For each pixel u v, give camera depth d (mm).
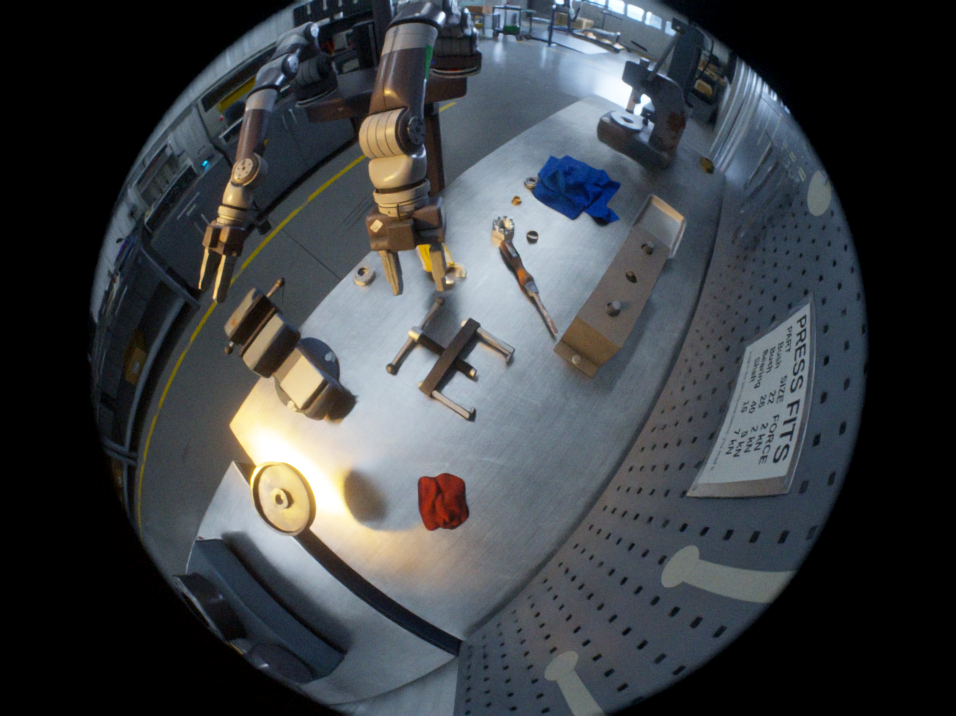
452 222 698
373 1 322
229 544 439
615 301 494
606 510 431
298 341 560
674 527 243
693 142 2376
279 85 333
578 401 570
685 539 210
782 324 231
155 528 967
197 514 1161
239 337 489
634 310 510
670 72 706
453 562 473
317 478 517
